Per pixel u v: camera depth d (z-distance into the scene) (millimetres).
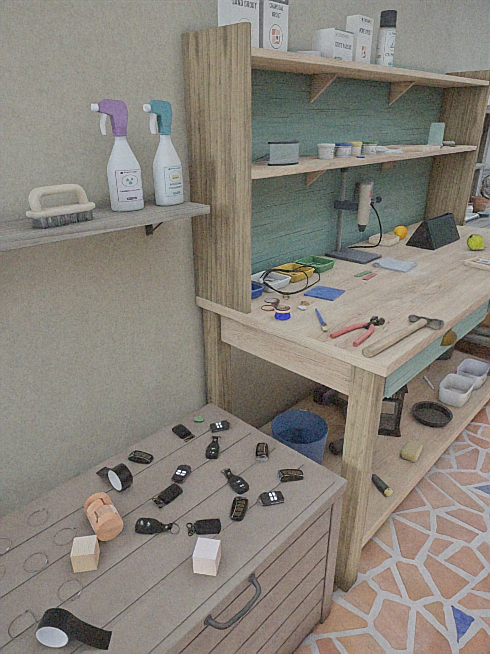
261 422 2126
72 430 1387
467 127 2427
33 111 1060
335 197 2007
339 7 1706
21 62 1015
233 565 1014
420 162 2496
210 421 1498
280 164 1448
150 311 1472
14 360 1196
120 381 1466
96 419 1440
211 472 1282
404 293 1600
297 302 1528
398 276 1773
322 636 1424
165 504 1176
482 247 2101
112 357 1417
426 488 1988
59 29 1050
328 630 1439
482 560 1665
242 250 1364
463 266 1887
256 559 1031
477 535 1764
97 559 1019
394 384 1282
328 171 1916
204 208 1252
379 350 1179
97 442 1469
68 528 1109
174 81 1300
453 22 2355
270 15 1307
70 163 1155
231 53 1174
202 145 1346
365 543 1608
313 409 2220
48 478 1374
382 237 2305
